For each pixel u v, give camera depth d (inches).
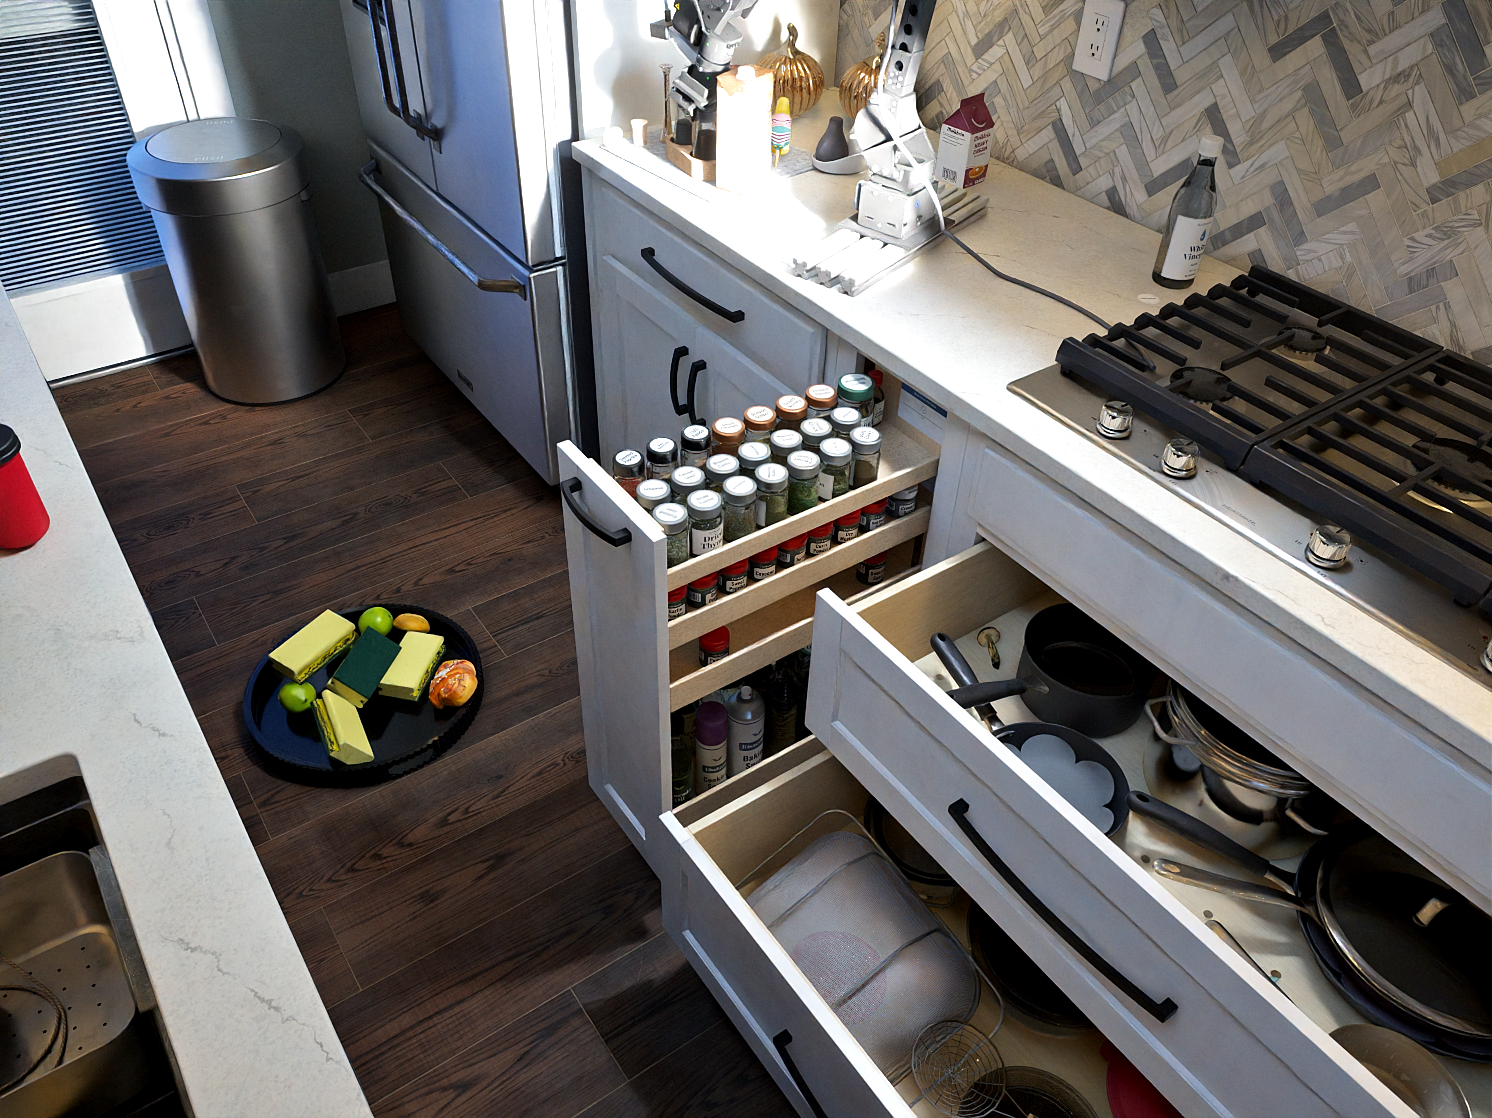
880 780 61.29
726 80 73.95
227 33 114.70
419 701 89.58
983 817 54.91
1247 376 61.15
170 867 36.39
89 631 44.45
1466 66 57.40
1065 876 51.11
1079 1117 59.97
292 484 111.49
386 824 81.10
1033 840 52.16
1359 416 58.37
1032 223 76.46
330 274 134.30
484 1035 69.43
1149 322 62.53
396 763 83.25
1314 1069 42.00
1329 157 64.68
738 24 88.53
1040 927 53.99
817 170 82.61
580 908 76.33
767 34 90.56
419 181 105.89
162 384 124.74
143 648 43.82
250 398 121.15
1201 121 70.32
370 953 73.40
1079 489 54.78
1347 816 59.36
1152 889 46.35
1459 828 45.28
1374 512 49.15
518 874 78.22
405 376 127.35
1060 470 55.38
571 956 73.62
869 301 67.26
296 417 120.49
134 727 40.79
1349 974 51.35
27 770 39.44
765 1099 66.92
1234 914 54.69
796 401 64.61
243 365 118.56
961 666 63.21
